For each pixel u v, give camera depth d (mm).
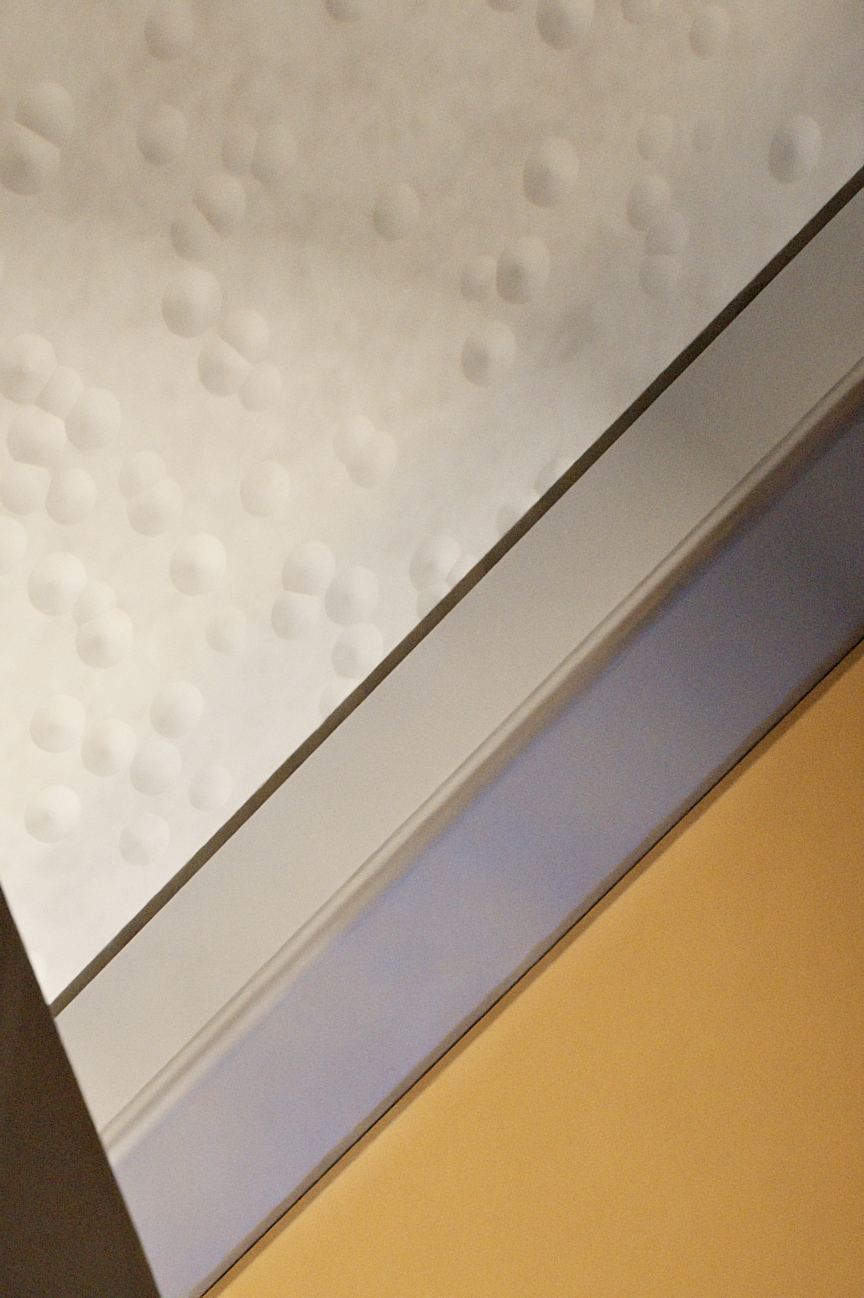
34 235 137
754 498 145
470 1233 165
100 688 154
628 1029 161
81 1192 80
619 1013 160
